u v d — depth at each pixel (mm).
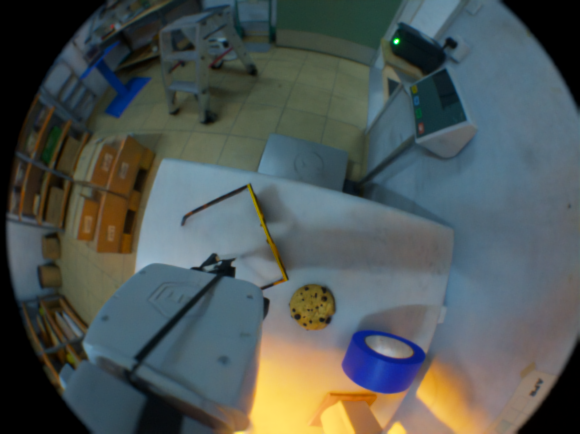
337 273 273
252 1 745
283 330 255
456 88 259
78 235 483
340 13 822
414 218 300
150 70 1157
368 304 273
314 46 1273
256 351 73
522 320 116
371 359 172
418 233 297
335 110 1266
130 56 932
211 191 267
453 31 235
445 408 168
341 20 901
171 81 849
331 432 168
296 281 266
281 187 280
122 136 710
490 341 169
